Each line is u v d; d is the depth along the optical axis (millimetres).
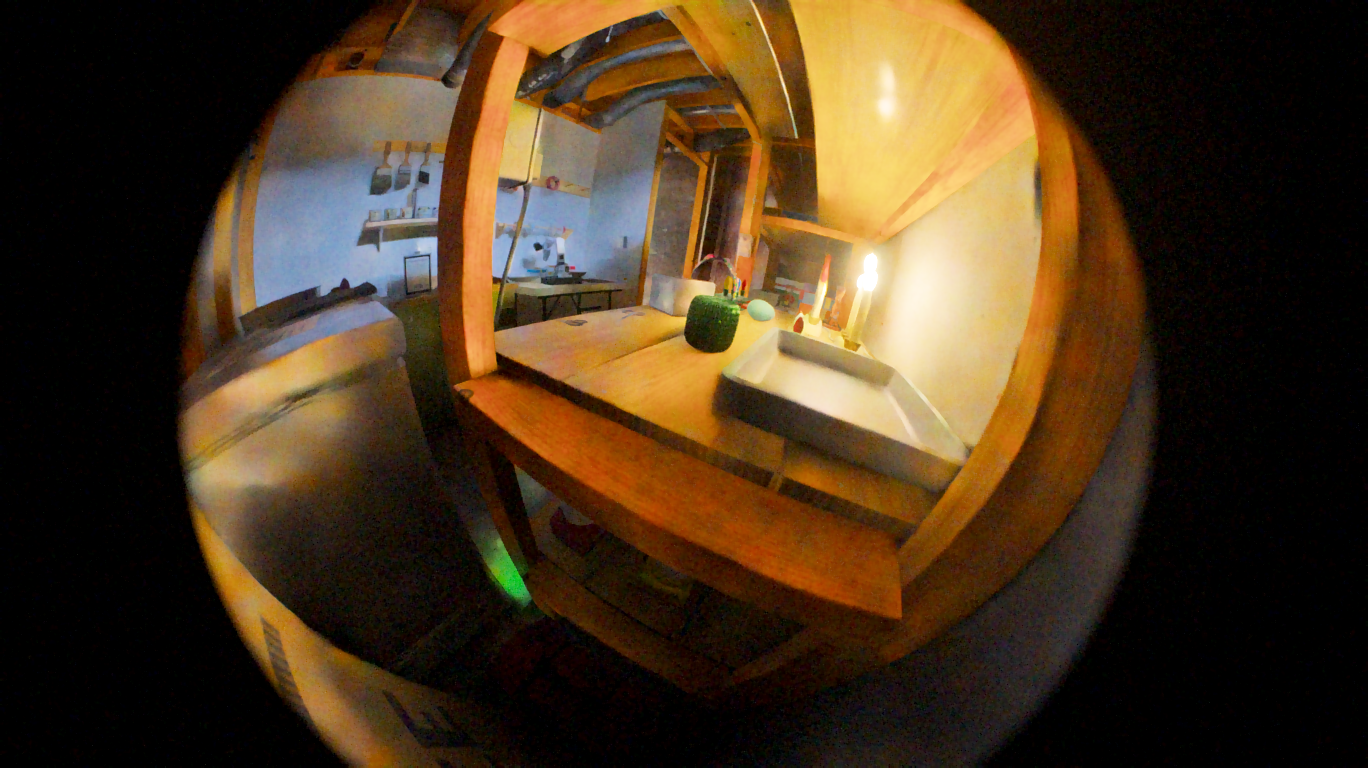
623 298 2228
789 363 399
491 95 137
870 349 710
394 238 911
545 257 1695
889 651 125
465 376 276
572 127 1502
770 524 157
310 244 476
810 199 1523
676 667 330
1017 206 93
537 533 517
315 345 154
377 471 261
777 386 306
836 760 73
